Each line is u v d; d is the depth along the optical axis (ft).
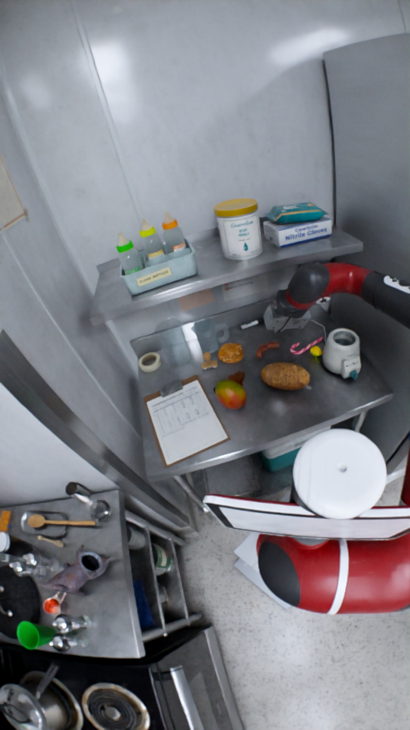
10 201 1.617
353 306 3.418
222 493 4.465
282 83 1.914
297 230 2.486
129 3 1.013
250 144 2.401
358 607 0.875
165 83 1.790
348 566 0.985
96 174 2.306
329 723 1.571
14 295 1.586
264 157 2.526
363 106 1.631
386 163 1.813
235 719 1.825
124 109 1.902
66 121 1.824
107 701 1.044
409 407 2.736
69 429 1.897
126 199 2.577
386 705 1.489
